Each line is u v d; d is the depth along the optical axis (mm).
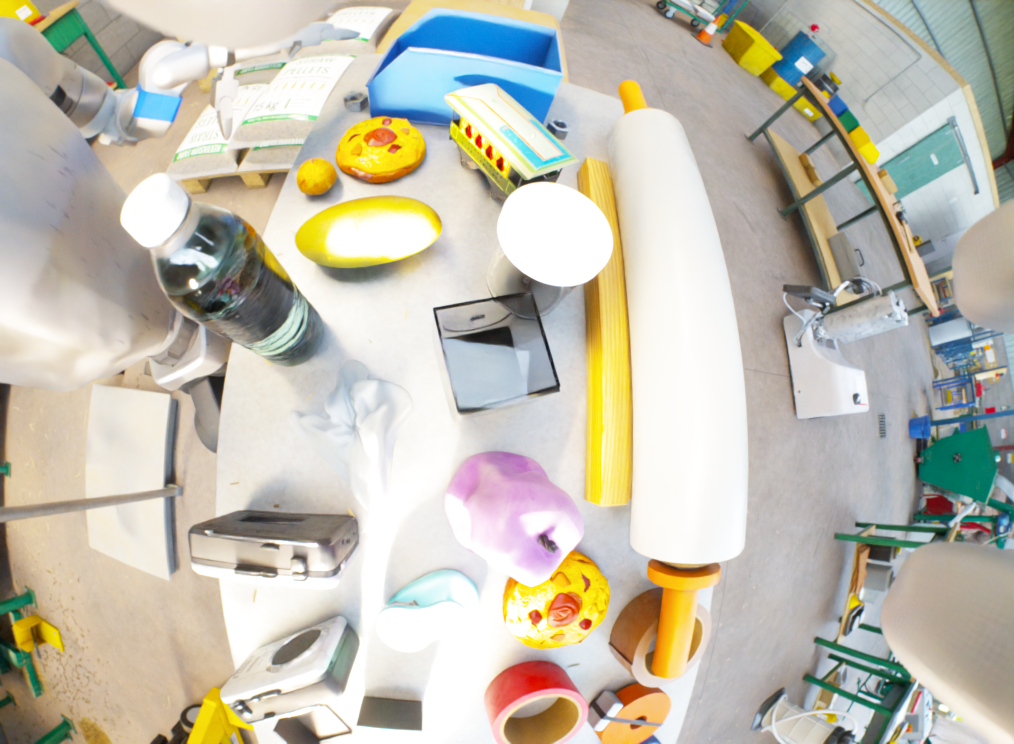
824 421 1629
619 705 242
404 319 295
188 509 830
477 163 309
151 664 597
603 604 268
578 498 304
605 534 304
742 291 1587
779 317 1647
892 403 2080
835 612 1461
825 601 1438
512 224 226
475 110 259
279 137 833
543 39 311
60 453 641
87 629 495
